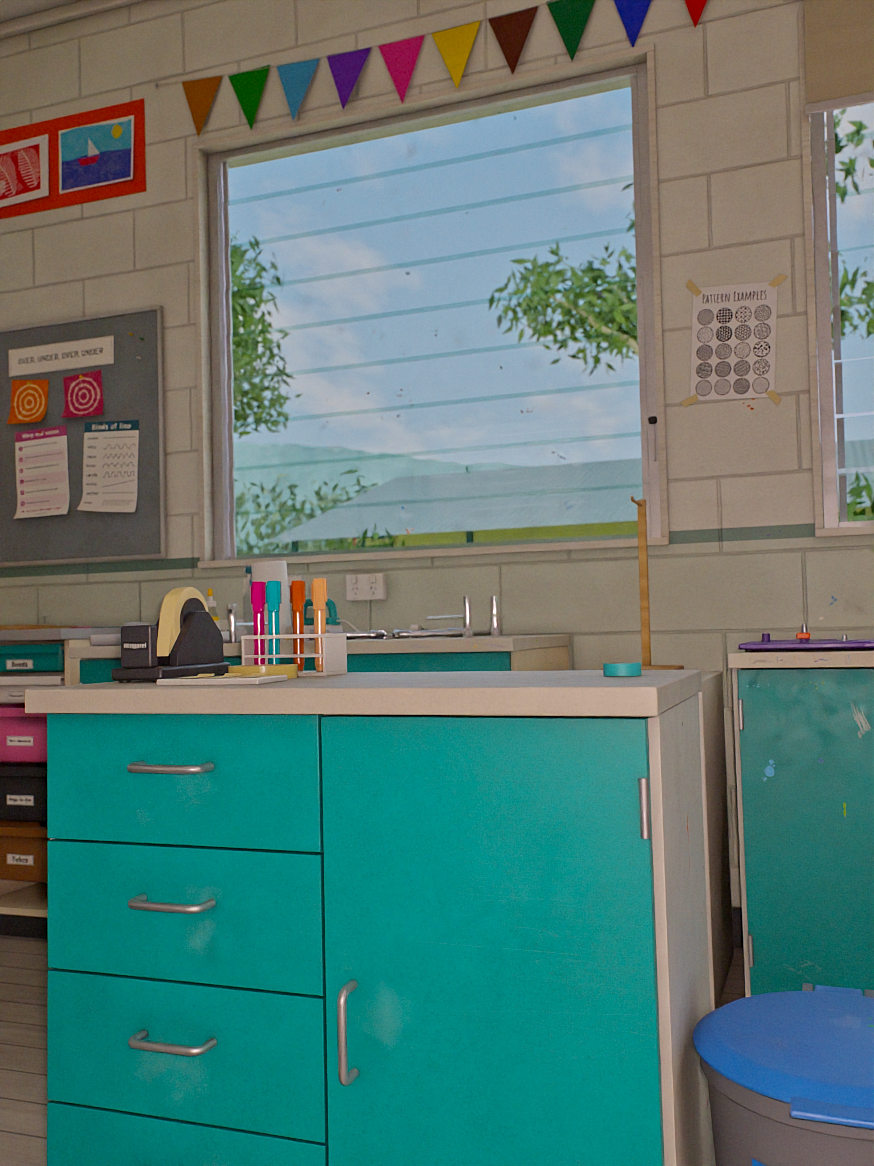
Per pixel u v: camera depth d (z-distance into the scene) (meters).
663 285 2.779
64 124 3.484
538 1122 1.092
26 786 2.885
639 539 2.649
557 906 1.092
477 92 2.992
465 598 2.411
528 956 1.101
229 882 1.230
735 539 2.693
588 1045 1.076
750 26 2.723
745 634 2.677
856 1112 0.968
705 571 2.717
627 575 2.787
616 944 1.069
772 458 2.668
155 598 3.306
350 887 1.175
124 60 3.410
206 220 3.323
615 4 2.843
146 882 1.270
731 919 2.578
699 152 2.758
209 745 1.246
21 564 3.474
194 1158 1.234
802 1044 1.088
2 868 2.904
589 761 1.085
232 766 1.234
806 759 2.073
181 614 1.513
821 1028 1.124
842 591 2.600
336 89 3.138
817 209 2.693
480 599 2.929
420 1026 1.140
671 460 2.756
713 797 2.315
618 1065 1.065
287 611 2.870
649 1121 1.053
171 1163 1.245
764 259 2.691
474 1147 1.115
